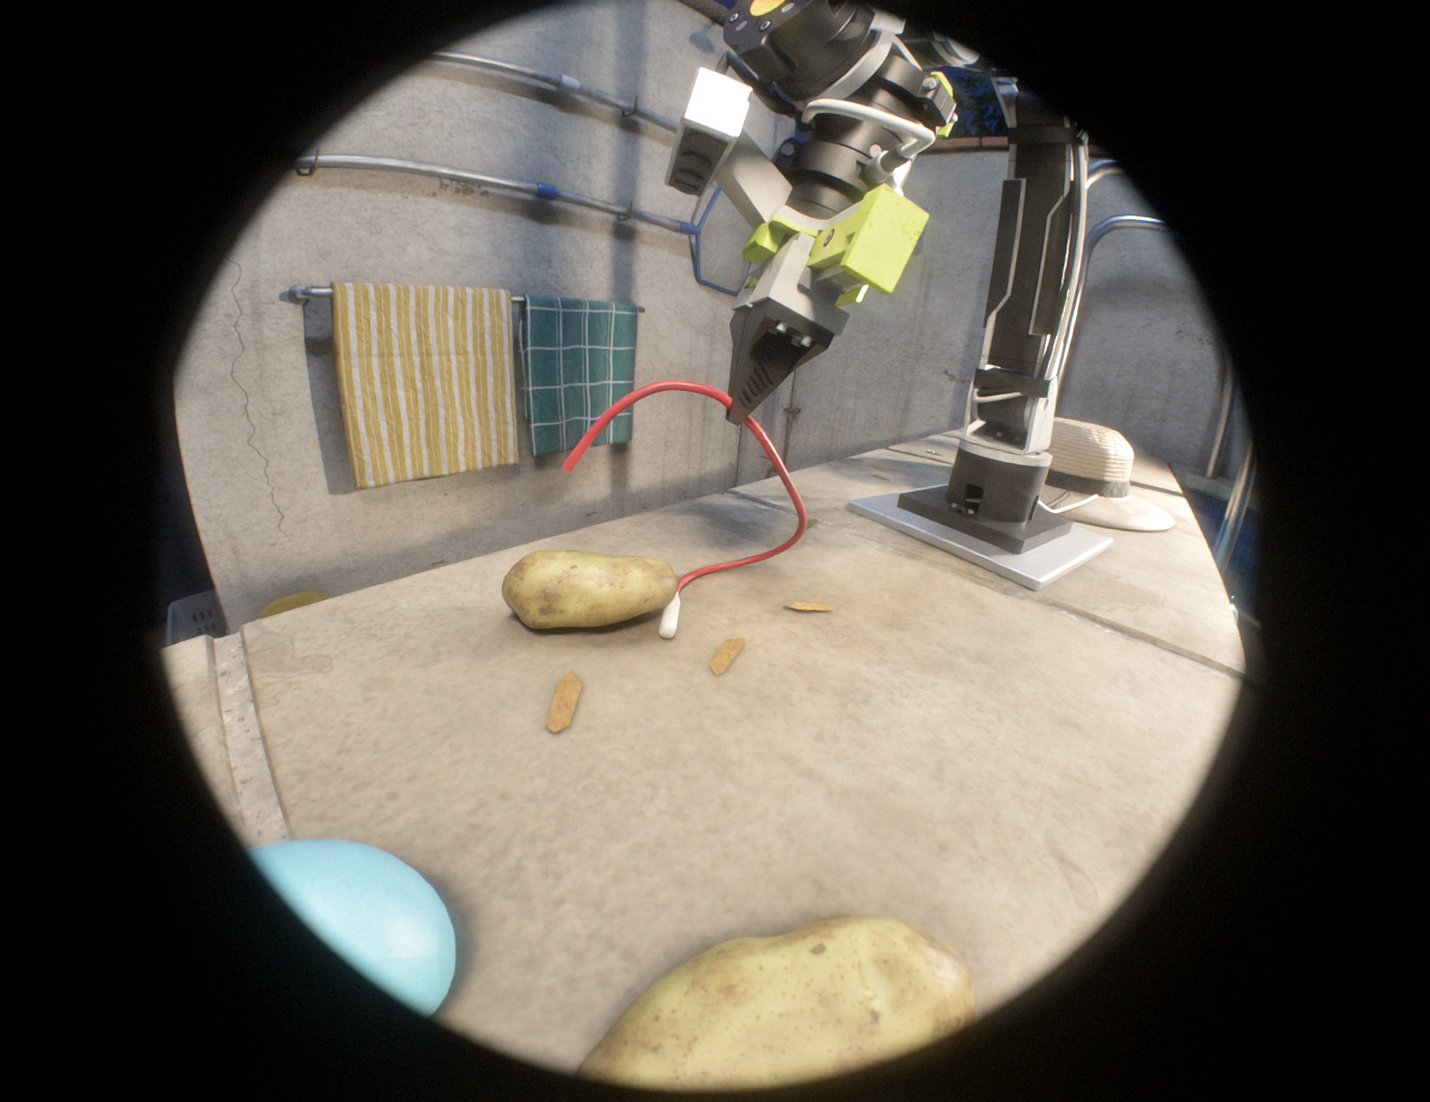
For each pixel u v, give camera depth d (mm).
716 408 2153
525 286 1363
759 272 273
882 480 685
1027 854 172
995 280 412
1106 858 166
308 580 1177
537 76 1112
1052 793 200
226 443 947
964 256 1495
